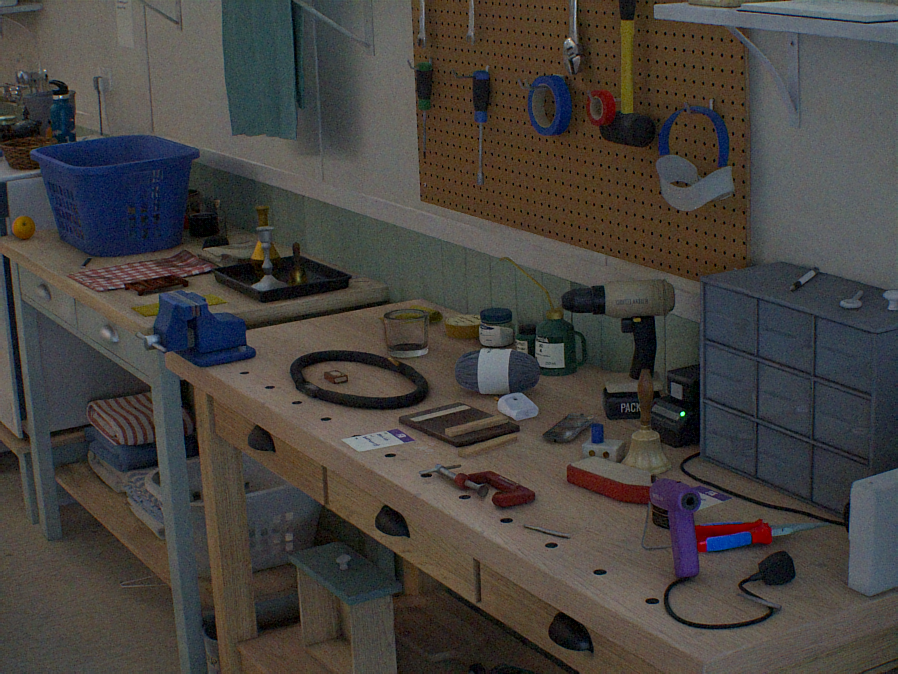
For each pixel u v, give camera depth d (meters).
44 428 4.836
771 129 2.691
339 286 3.926
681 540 2.247
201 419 3.538
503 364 3.055
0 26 6.559
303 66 4.170
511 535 2.442
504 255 3.475
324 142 4.138
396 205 3.850
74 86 5.824
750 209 2.768
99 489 4.748
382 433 2.911
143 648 4.193
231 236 4.582
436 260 3.736
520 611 2.511
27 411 4.857
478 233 3.552
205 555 4.067
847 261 2.588
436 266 3.740
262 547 4.120
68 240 4.577
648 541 2.395
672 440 2.775
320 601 3.592
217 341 3.406
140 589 4.555
